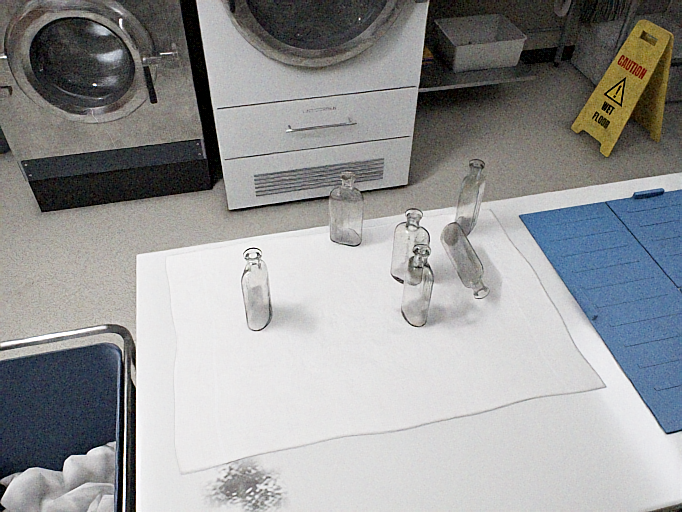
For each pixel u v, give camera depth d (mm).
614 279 1279
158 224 2728
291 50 2234
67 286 2454
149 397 1068
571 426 1038
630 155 3158
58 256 2575
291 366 1117
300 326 1184
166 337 1162
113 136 2560
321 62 2294
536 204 1461
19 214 2764
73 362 1442
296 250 1335
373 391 1082
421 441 1015
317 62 2290
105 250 2605
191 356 1130
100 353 1442
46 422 1579
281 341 1158
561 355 1143
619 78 3038
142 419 1037
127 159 2657
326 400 1067
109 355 1447
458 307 1224
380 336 1170
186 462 981
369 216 2786
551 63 3867
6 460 1650
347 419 1041
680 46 3707
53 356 1411
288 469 977
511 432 1029
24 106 2380
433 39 3505
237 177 2643
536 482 967
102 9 2148
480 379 1103
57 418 1578
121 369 1378
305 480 964
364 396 1074
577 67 3818
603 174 3038
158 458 987
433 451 1002
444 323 1195
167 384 1087
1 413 1510
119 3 2191
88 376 1491
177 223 2734
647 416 1054
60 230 2691
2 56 2192
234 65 2278
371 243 1355
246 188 2696
